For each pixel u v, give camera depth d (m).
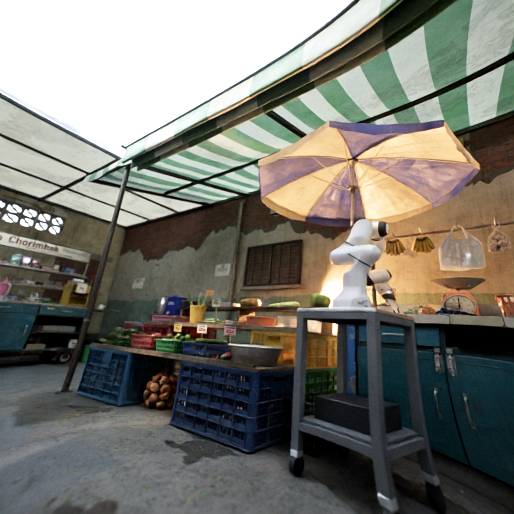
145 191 4.188
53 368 3.768
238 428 1.507
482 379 1.513
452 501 1.347
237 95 1.882
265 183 2.707
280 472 1.286
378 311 1.231
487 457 1.462
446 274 2.780
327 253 3.563
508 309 1.560
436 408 1.546
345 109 2.431
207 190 4.413
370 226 1.662
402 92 2.273
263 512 1.039
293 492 1.157
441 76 2.189
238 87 1.918
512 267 2.539
